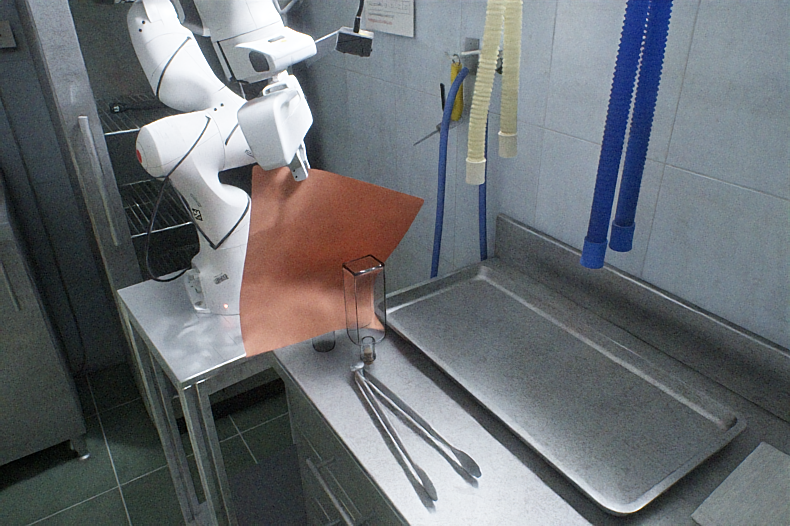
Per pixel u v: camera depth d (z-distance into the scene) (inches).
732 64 29.75
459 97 46.76
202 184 40.08
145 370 51.73
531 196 44.72
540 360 36.81
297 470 61.89
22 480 73.60
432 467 29.54
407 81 54.21
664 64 32.79
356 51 27.23
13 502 70.66
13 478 73.90
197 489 71.97
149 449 77.89
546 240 43.69
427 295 43.71
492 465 29.60
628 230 28.15
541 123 41.77
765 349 31.80
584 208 40.65
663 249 36.24
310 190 31.68
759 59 28.63
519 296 43.17
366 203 33.23
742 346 32.88
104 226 61.31
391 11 52.62
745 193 31.04
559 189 42.10
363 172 66.55
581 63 37.45
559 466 27.98
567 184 41.33
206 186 40.26
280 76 30.89
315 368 36.68
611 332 39.63
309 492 45.78
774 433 31.25
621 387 34.45
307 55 26.24
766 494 27.59
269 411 83.98
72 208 82.01
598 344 37.81
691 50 31.30
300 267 36.12
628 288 38.49
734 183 31.41
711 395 32.23
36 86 73.98
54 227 81.68
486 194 49.20
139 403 85.88
